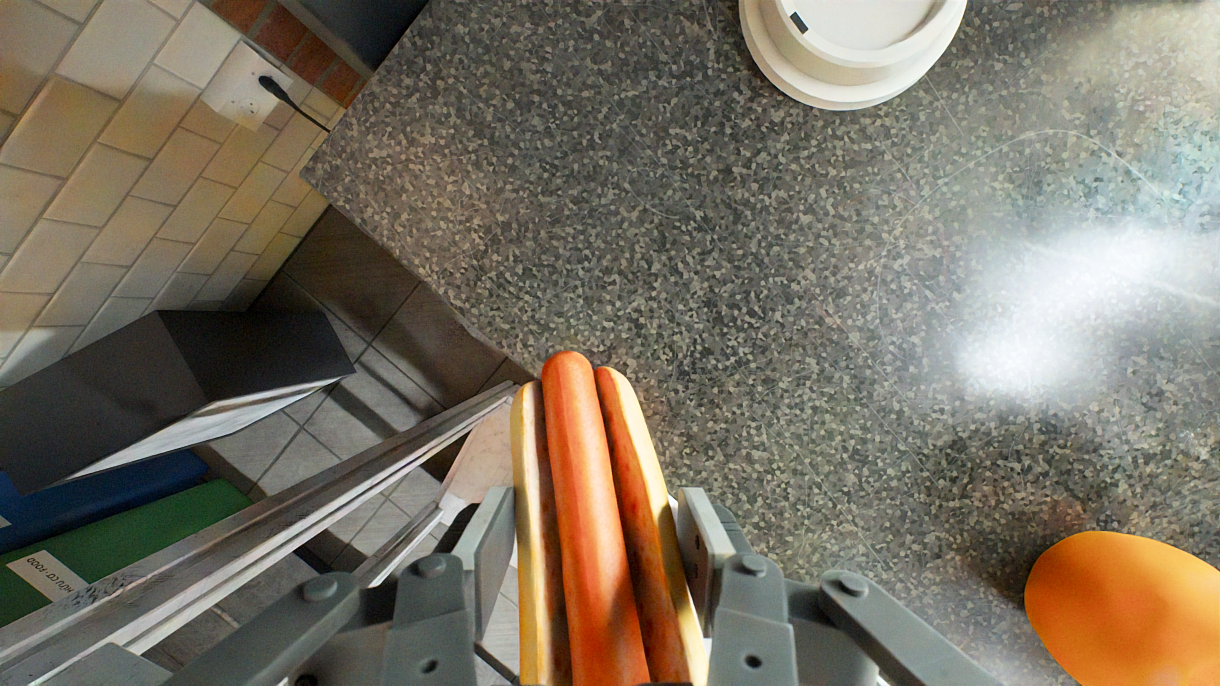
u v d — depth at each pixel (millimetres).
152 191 760
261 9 703
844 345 196
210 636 837
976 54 183
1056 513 199
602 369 150
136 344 741
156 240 825
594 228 194
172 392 747
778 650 63
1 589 740
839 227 191
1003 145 186
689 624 109
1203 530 198
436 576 85
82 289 782
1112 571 166
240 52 709
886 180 189
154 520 979
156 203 780
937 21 166
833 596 82
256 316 923
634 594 124
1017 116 185
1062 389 195
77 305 795
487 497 120
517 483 131
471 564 95
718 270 194
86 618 247
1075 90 184
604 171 192
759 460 201
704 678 102
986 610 204
